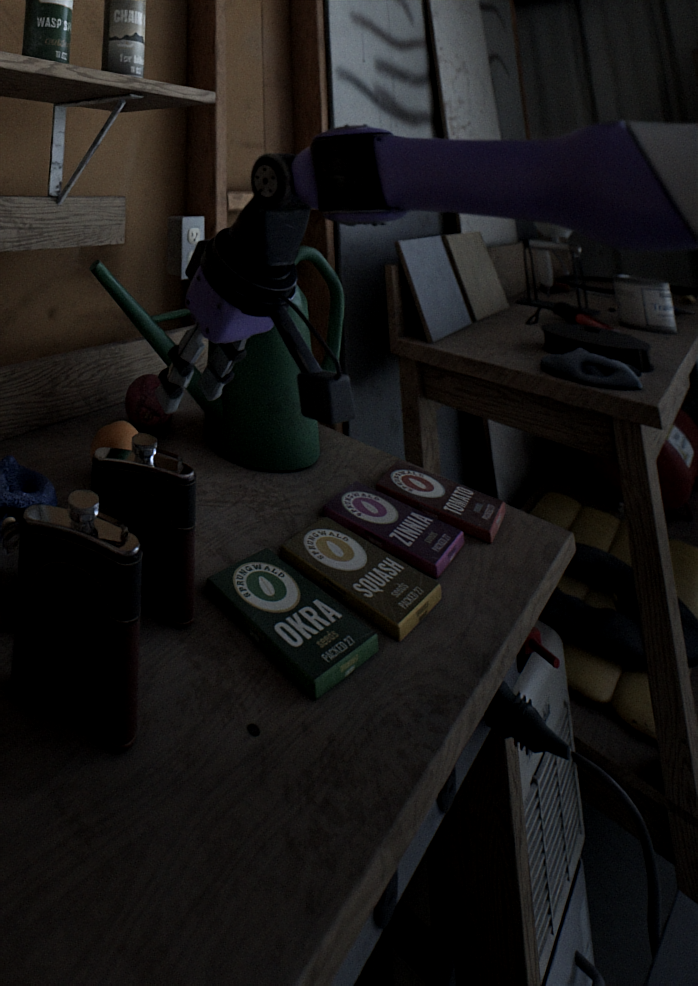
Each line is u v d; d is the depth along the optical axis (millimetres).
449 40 1989
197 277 389
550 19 2834
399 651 421
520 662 519
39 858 286
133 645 352
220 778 327
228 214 1248
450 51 1974
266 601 450
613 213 214
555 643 837
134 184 1077
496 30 2492
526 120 2658
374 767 337
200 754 340
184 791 319
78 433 747
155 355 906
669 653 838
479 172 256
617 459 916
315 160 319
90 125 1026
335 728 360
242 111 1337
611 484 1580
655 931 390
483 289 1473
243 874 282
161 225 1108
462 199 262
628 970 837
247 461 676
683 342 1264
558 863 716
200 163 1146
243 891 276
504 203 249
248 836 299
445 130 1822
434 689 390
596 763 895
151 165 1114
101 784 321
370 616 448
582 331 1130
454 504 598
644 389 951
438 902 564
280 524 569
